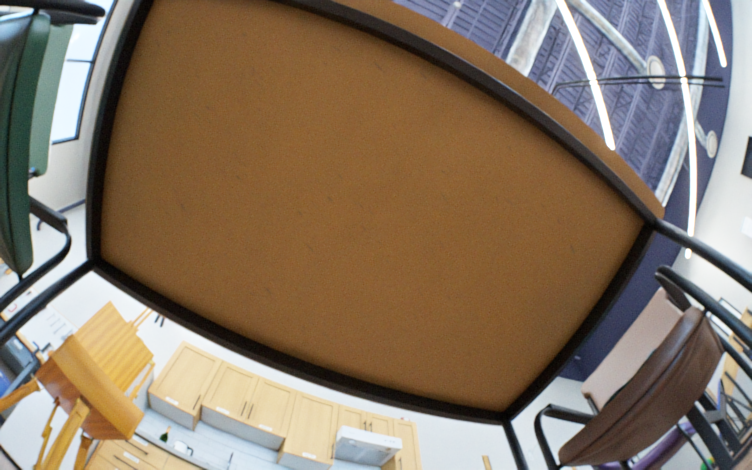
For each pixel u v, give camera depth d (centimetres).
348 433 230.1
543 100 50.8
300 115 52.6
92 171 50.2
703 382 41.2
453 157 55.5
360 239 61.4
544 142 53.9
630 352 83.4
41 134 54.6
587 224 60.3
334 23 46.3
